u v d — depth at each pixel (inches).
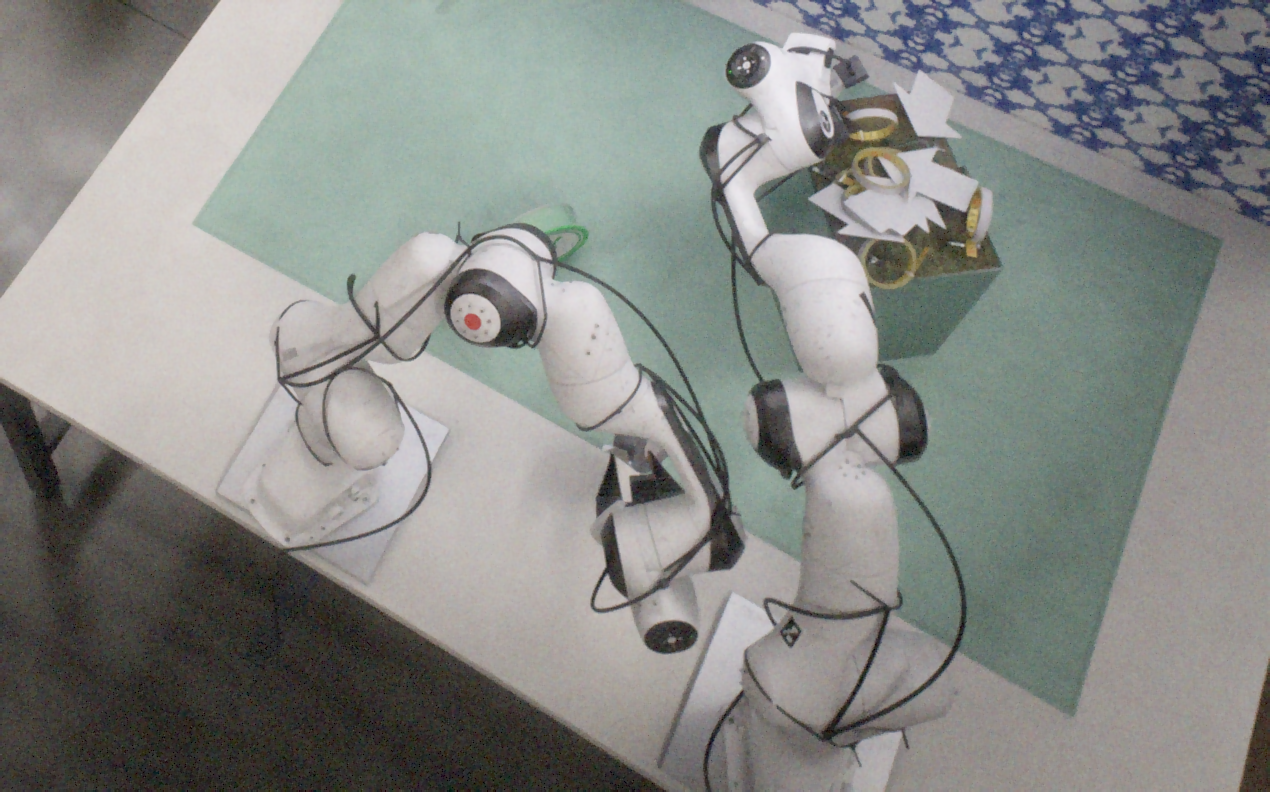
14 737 127.37
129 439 108.53
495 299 85.34
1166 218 117.23
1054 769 99.18
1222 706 101.17
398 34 124.87
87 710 128.26
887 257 100.92
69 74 157.53
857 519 82.86
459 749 126.87
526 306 85.91
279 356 96.17
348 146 119.80
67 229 116.37
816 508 84.10
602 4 126.34
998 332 112.71
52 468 132.86
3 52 158.81
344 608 131.98
